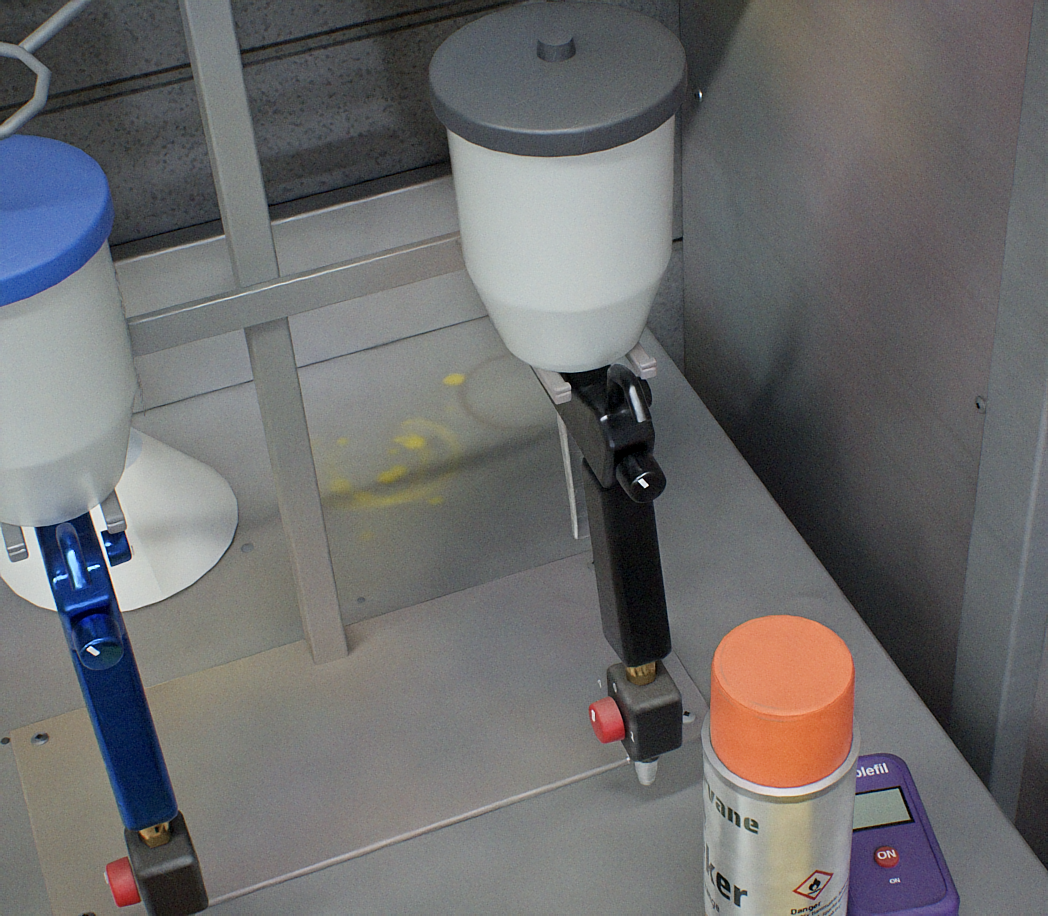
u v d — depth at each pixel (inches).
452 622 44.13
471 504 47.41
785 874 31.92
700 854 39.08
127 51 45.53
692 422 49.28
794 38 44.24
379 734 41.72
